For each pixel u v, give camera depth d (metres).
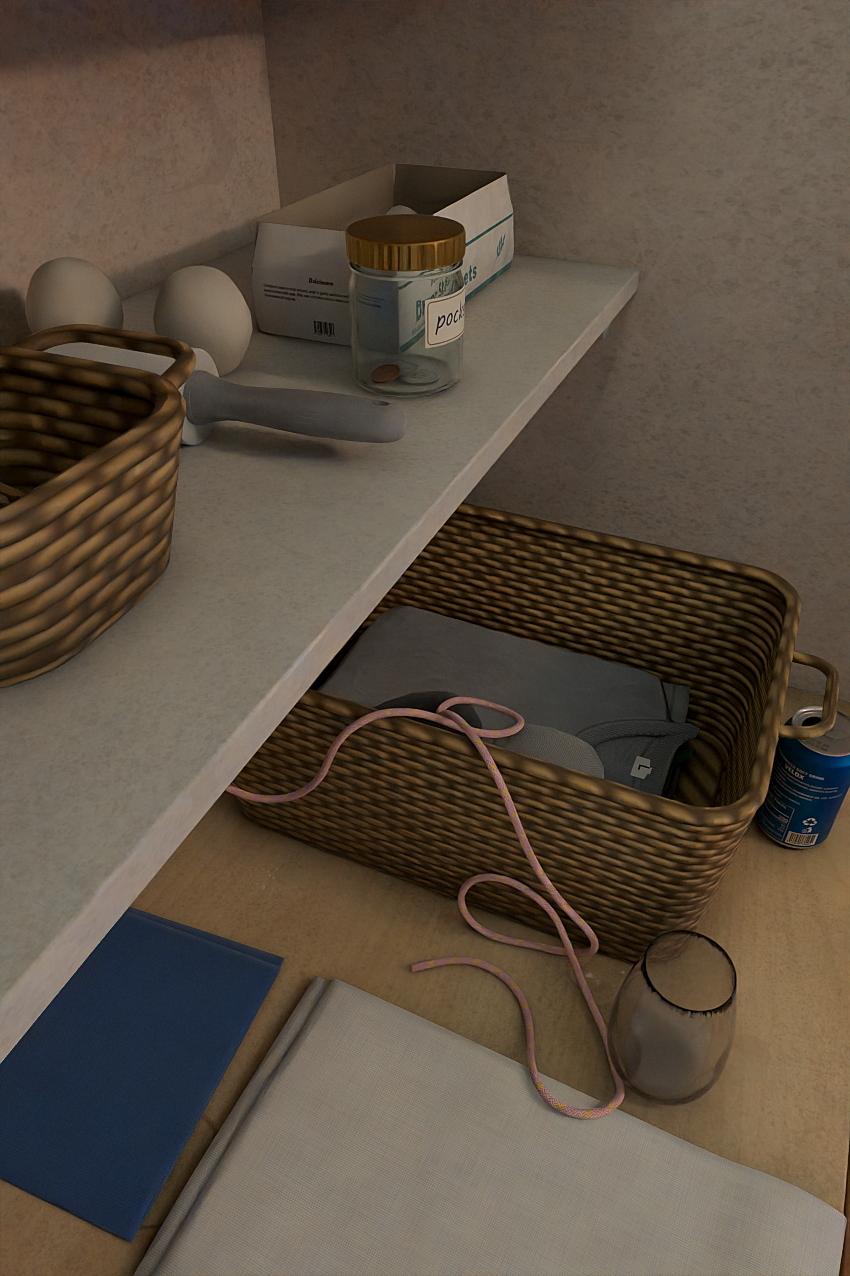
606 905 0.640
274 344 0.617
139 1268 0.514
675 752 0.758
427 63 0.734
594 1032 0.639
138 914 0.714
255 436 0.503
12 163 0.577
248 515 0.434
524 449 0.907
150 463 0.337
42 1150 0.570
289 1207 0.539
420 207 0.766
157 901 0.728
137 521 0.345
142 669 0.343
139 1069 0.614
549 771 0.572
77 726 0.318
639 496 0.884
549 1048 0.630
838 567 0.840
